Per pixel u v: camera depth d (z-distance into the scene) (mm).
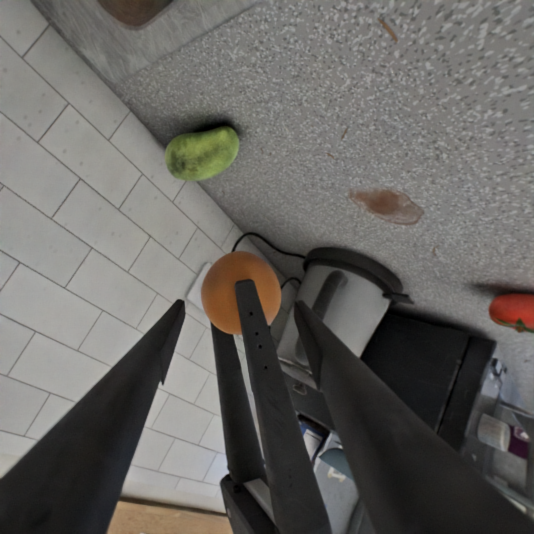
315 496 161
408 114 314
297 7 282
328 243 606
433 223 423
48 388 539
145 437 674
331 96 341
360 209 477
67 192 512
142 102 518
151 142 584
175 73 426
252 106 410
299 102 369
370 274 579
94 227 546
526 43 251
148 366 115
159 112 519
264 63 347
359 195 451
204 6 320
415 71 280
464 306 553
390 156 368
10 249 476
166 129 551
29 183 478
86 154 521
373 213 469
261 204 606
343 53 295
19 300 494
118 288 588
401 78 289
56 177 499
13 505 63
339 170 430
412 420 83
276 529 167
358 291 573
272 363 175
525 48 252
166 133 561
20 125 459
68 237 523
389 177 396
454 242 433
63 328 540
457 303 556
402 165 370
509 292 469
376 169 396
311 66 322
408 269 545
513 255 406
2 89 440
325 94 342
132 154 566
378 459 74
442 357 600
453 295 542
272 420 167
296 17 289
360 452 81
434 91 286
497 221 372
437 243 452
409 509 63
